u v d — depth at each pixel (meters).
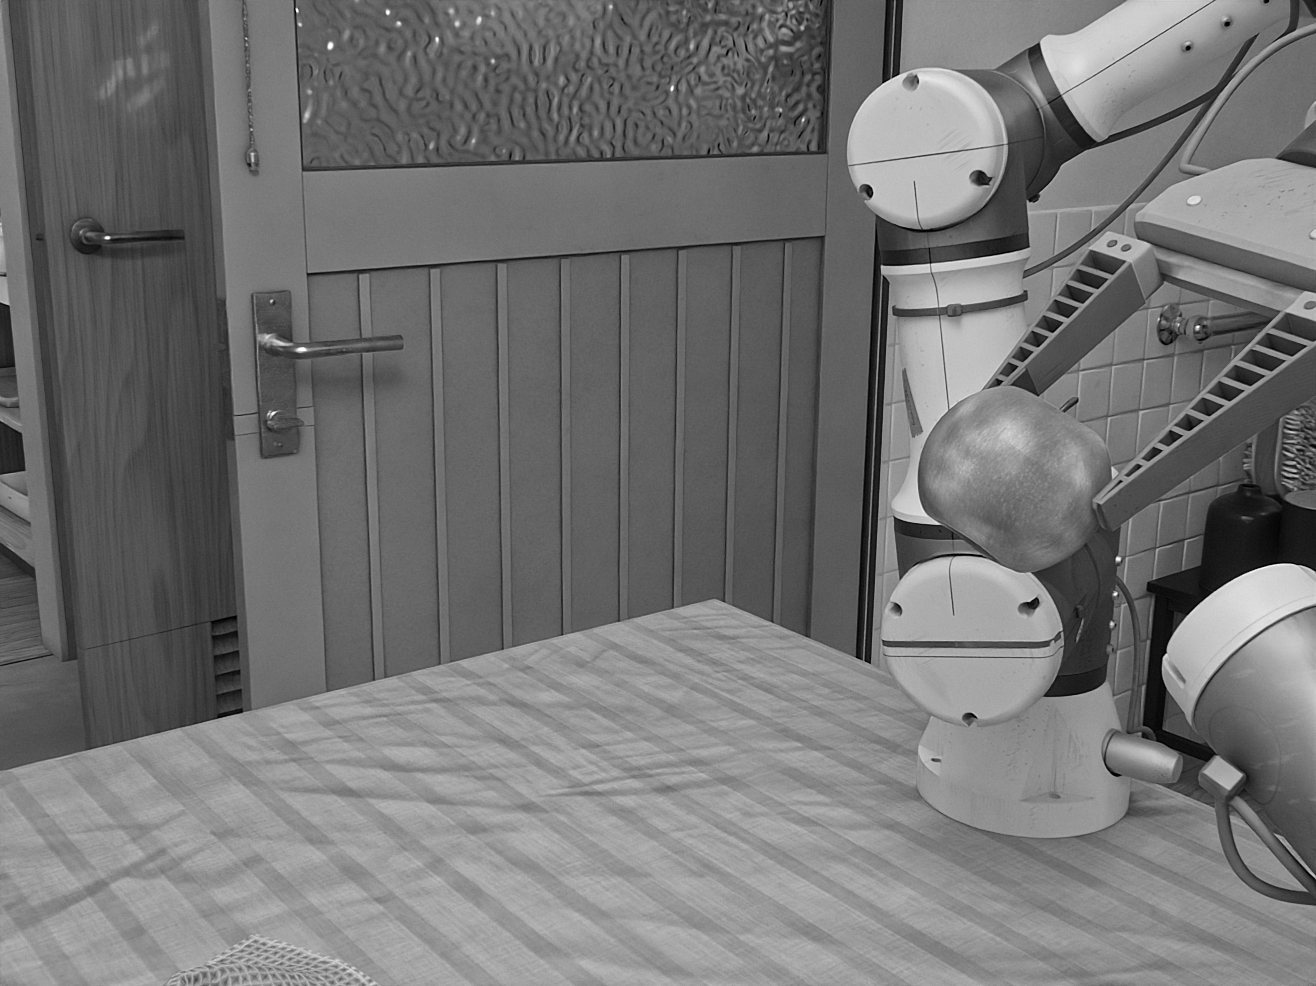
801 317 2.019
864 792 0.988
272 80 1.539
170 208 2.263
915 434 0.817
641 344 1.880
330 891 0.864
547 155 1.750
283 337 1.592
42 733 2.912
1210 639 0.508
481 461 1.784
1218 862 0.905
